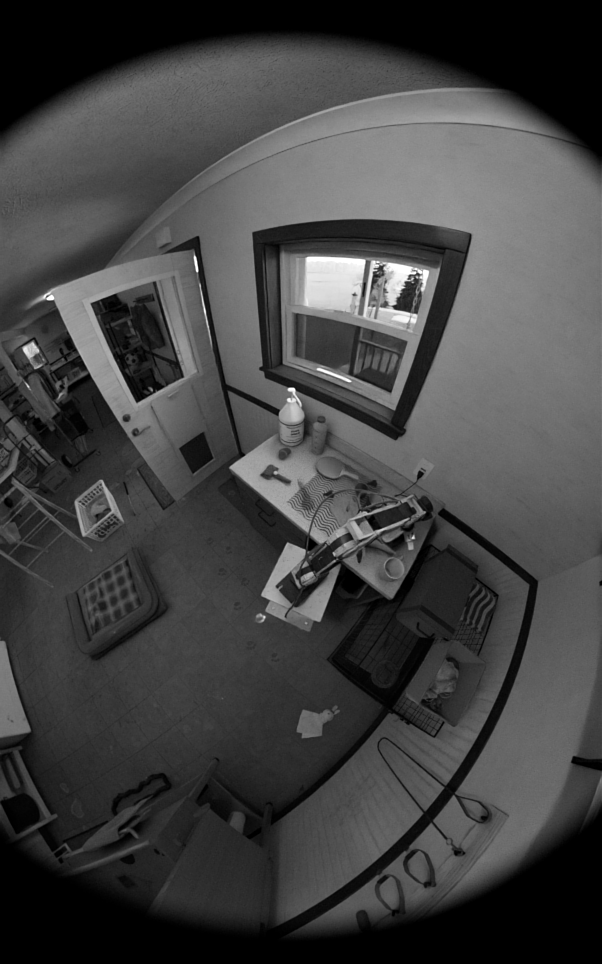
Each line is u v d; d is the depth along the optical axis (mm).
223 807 498
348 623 1445
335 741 912
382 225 379
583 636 264
